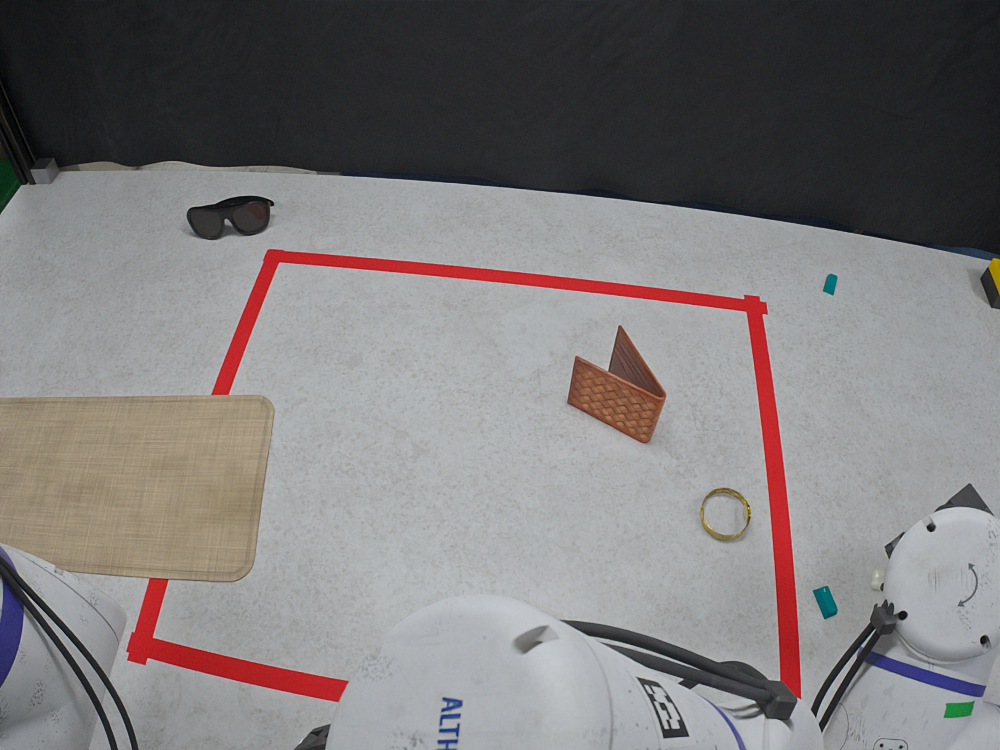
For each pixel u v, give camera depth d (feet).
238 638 2.354
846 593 2.499
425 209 3.629
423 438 2.856
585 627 0.909
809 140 3.309
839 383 3.071
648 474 2.789
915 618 1.283
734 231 3.617
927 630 1.262
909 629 1.285
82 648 1.494
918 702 1.242
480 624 0.657
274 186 3.726
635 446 2.861
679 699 0.745
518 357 3.100
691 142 3.427
